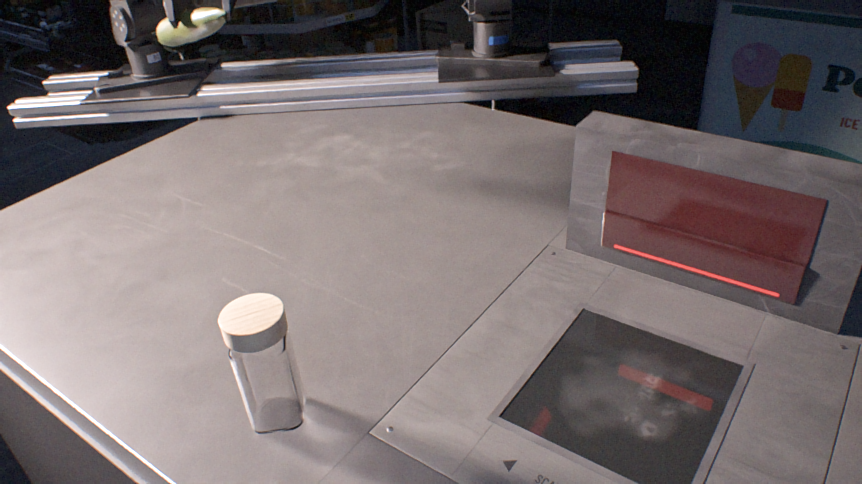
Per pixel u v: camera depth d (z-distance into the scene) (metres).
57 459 0.748
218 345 0.629
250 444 0.527
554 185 0.844
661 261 0.659
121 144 3.314
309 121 1.066
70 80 1.198
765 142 2.099
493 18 1.074
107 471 0.608
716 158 0.587
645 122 0.652
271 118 1.087
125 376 0.601
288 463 0.510
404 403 0.554
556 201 0.811
